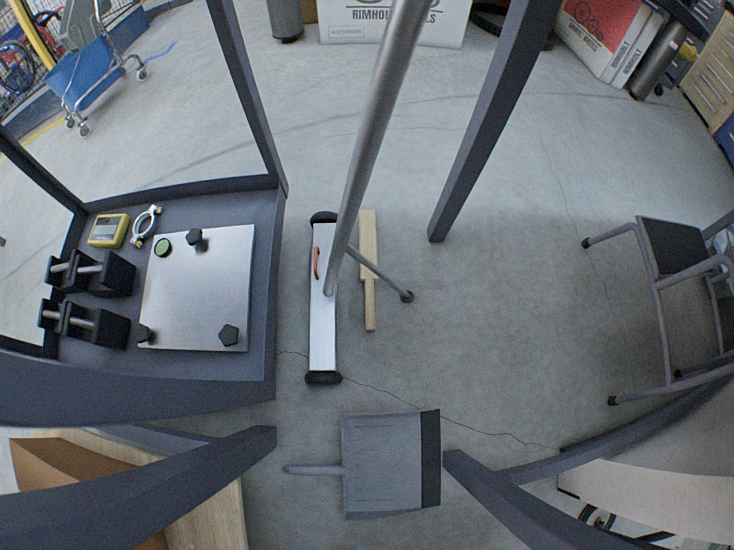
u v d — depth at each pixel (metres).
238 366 0.501
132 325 0.520
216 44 1.165
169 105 0.974
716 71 0.810
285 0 0.868
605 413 0.576
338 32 1.038
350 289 0.699
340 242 0.387
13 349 0.333
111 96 1.073
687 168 0.962
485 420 0.592
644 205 0.823
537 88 1.029
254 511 0.510
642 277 0.715
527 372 0.628
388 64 0.150
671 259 0.470
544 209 0.788
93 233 0.568
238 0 1.474
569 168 0.856
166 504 0.175
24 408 0.061
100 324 0.425
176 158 0.854
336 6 0.906
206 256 0.541
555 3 0.173
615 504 0.310
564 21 1.215
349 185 0.276
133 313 0.529
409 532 0.499
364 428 0.587
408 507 0.520
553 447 0.557
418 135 0.874
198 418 0.584
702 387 0.412
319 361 0.581
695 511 0.120
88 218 0.619
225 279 0.525
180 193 0.610
